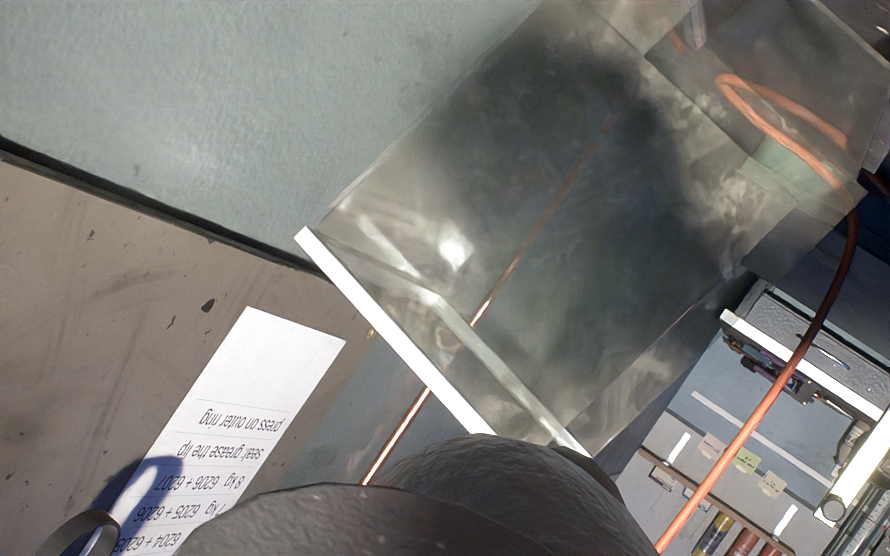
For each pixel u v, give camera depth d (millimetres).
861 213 1226
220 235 712
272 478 1026
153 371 718
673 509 4454
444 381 695
